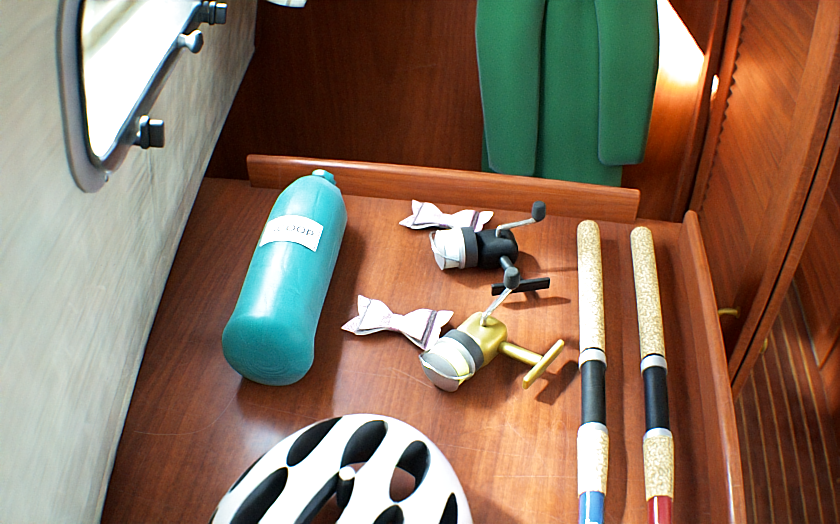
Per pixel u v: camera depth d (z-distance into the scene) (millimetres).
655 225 818
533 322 696
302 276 646
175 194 755
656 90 1166
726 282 1004
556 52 1093
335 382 640
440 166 1367
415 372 648
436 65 1224
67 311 427
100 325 510
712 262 1087
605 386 628
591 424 565
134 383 629
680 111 1181
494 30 1065
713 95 1144
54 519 402
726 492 487
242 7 1024
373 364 657
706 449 564
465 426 599
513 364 653
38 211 358
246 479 431
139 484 547
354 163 847
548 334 682
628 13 1008
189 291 739
